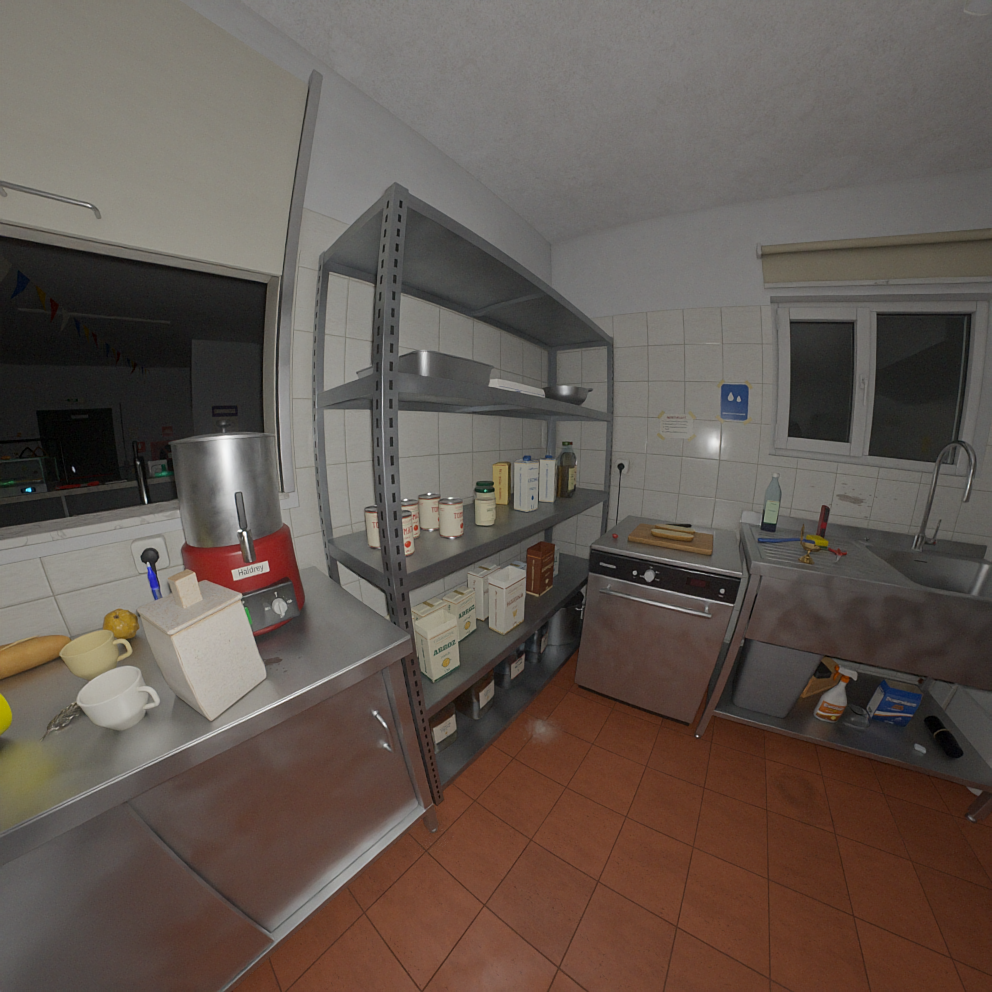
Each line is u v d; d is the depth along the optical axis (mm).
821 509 1055
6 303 1267
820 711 833
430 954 423
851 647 686
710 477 1441
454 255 785
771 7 312
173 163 352
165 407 4239
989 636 425
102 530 406
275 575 524
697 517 1513
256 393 4229
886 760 600
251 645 382
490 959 420
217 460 425
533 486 1260
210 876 278
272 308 691
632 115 712
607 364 1634
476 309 1232
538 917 513
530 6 406
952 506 735
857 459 1023
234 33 332
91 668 281
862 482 977
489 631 1179
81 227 278
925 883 344
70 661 260
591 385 1751
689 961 373
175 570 550
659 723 1197
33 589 314
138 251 417
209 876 276
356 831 536
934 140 432
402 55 520
